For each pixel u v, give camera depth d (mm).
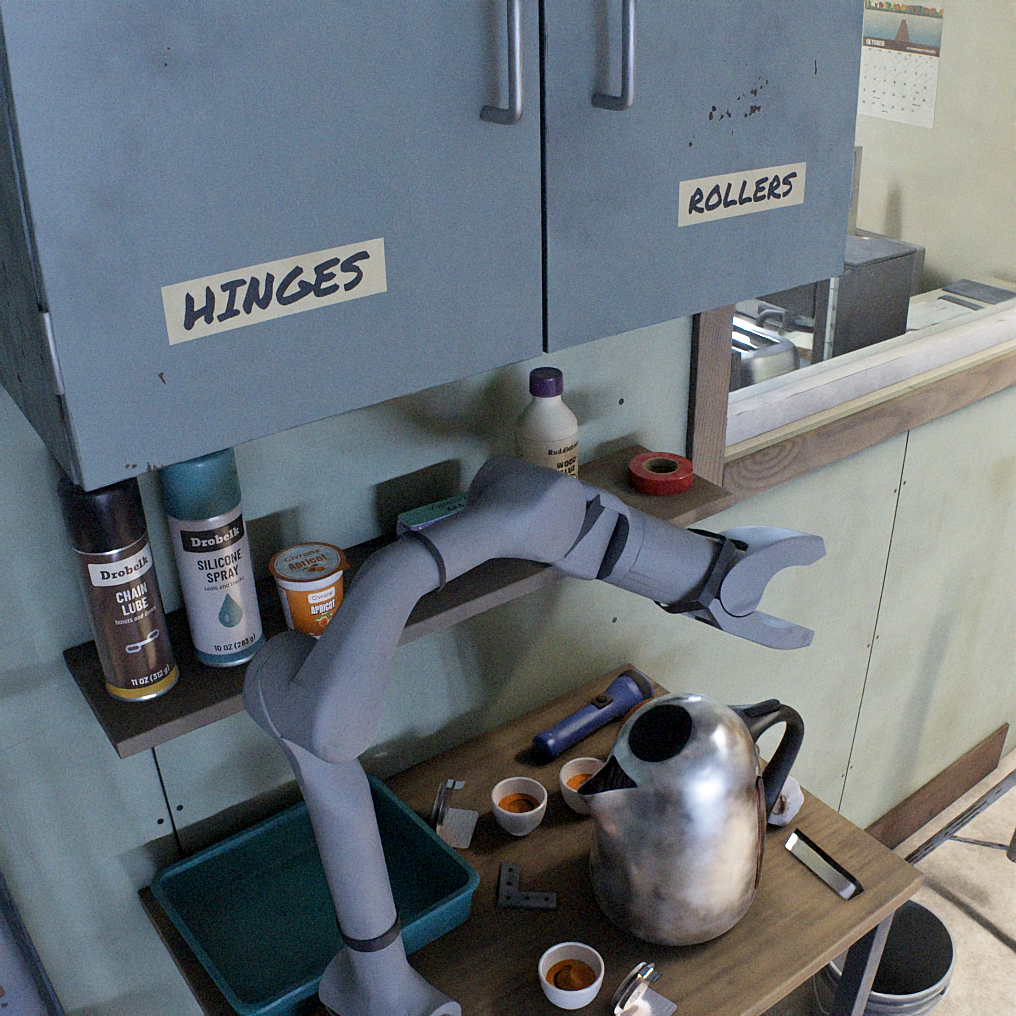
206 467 864
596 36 727
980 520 1971
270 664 684
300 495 1072
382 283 710
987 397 1808
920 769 2271
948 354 1735
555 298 801
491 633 1308
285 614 988
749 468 1457
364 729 686
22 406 747
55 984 1123
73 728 1018
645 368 1284
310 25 608
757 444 1489
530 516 783
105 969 1158
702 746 980
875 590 1825
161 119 580
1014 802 2445
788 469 1511
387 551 715
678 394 1335
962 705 2271
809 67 859
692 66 787
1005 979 2011
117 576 854
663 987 1028
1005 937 2103
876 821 2234
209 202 618
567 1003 983
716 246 878
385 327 725
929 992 1743
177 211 609
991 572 2092
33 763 1005
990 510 1981
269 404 697
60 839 1057
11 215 595
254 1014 940
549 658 1389
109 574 851
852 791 2100
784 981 1026
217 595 920
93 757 1044
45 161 551
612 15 727
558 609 1361
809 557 939
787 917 1097
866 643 1881
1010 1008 1949
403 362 745
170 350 641
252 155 621
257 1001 1014
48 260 575
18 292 639
